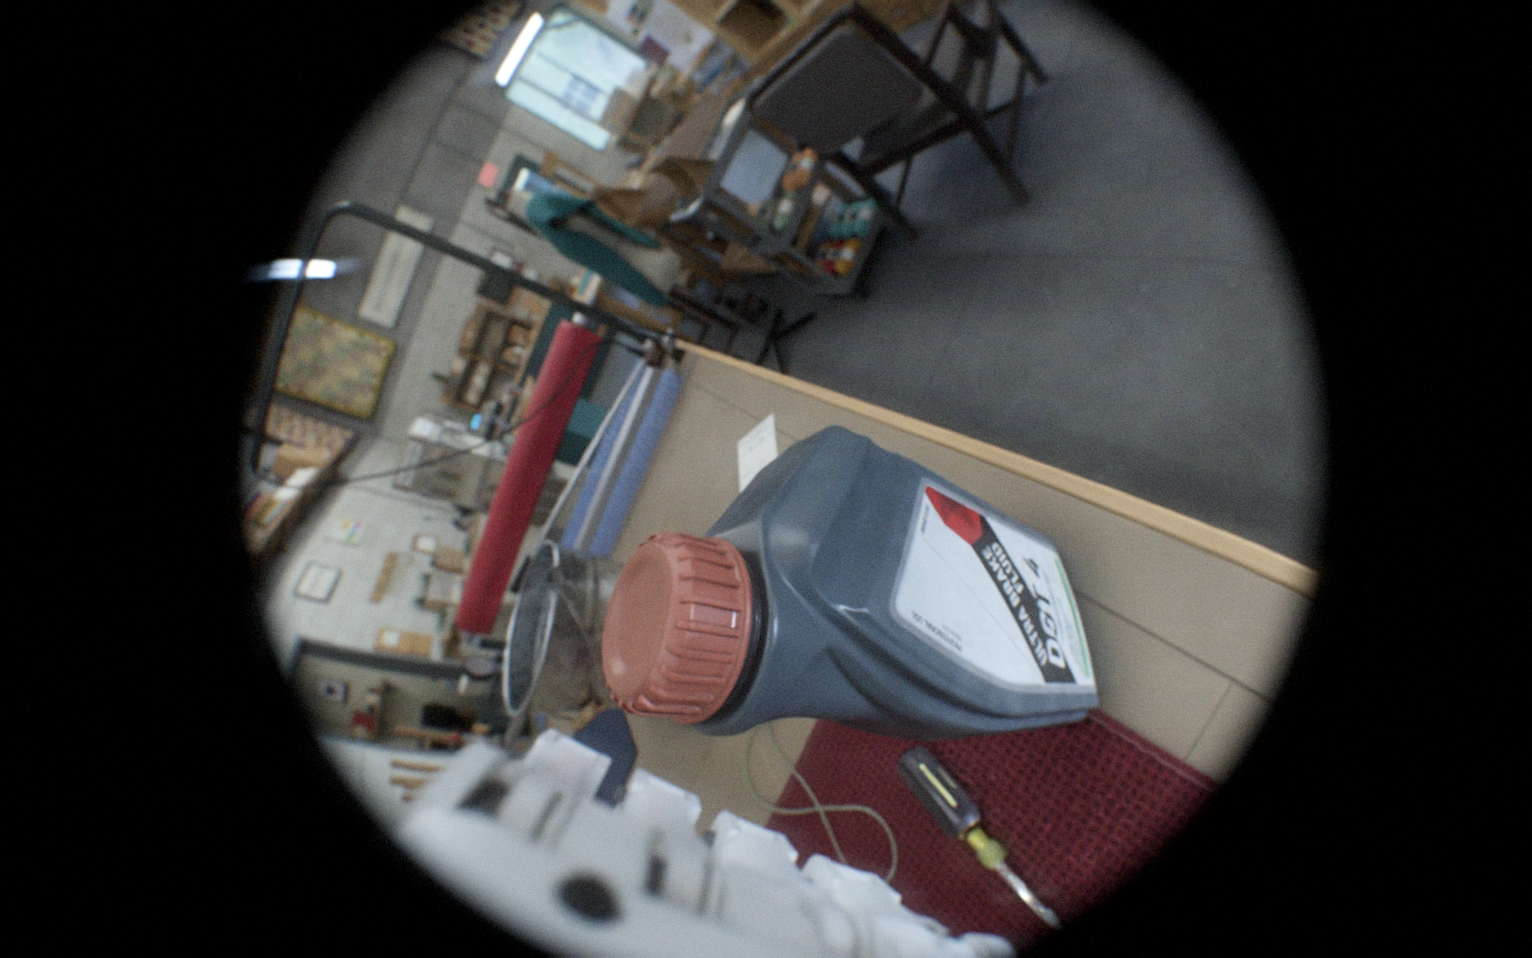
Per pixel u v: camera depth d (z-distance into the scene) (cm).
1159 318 117.3
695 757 70.5
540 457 154.1
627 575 18.2
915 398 179.0
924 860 39.1
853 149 275.4
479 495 280.2
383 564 419.9
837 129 156.5
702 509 92.5
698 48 378.2
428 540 498.3
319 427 580.6
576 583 62.8
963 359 166.7
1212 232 109.9
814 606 17.7
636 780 8.6
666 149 262.4
